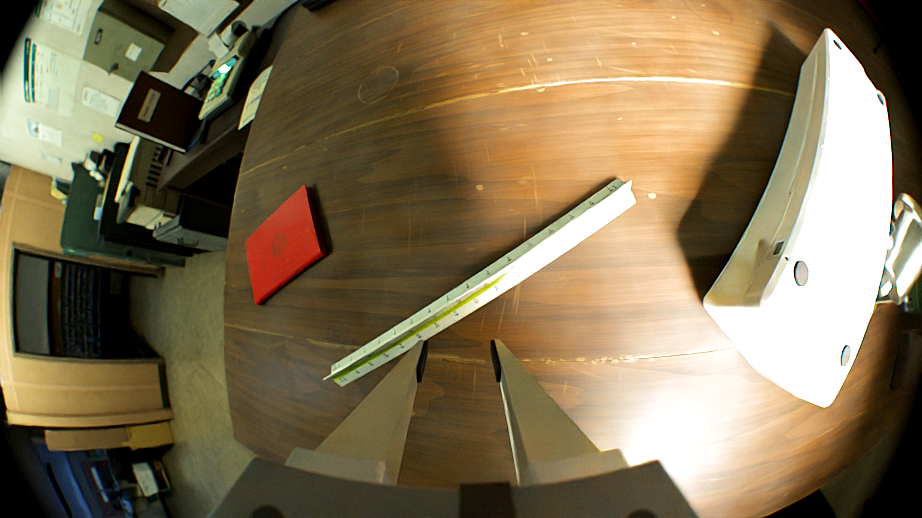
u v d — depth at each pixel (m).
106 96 0.597
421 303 0.263
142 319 2.681
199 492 1.793
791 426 0.115
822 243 0.077
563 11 0.253
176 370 1.978
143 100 0.491
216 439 1.606
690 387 0.172
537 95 0.251
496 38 0.277
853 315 0.057
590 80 0.234
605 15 0.234
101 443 1.080
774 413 0.130
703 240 0.185
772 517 0.104
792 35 0.126
